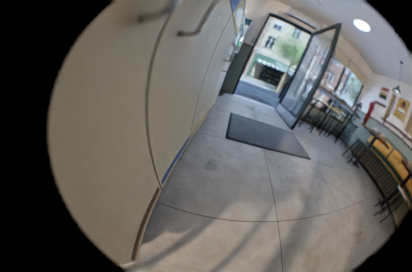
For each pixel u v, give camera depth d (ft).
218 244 0.849
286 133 4.631
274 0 3.405
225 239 0.939
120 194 0.327
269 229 1.190
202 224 1.050
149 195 0.691
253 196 1.698
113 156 0.302
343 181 2.803
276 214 1.459
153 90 0.490
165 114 0.742
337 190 2.313
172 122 0.922
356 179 3.195
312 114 8.209
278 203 1.673
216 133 2.983
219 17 0.651
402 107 2.305
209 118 3.573
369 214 1.341
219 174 1.903
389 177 2.334
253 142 3.148
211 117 3.678
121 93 0.277
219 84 2.781
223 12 0.631
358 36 2.609
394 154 2.778
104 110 0.216
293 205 1.683
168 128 0.876
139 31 0.179
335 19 2.616
